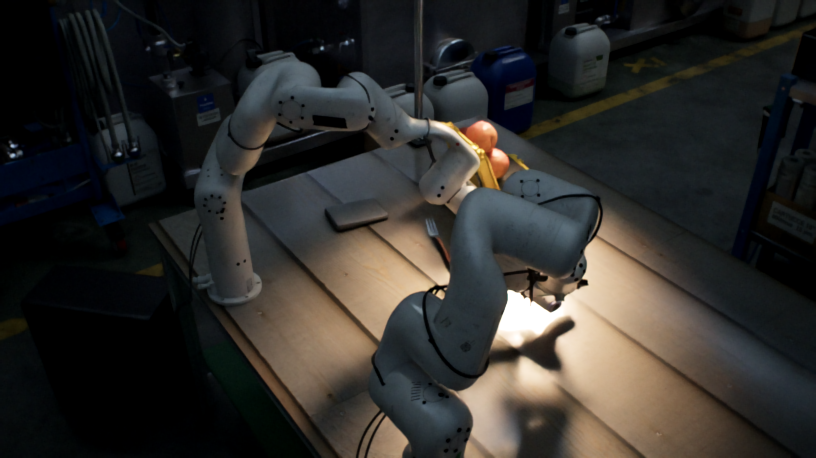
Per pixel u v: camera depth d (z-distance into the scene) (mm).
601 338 1619
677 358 1566
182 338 1754
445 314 1009
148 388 2296
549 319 1672
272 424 2049
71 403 2427
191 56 3264
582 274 1331
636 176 3608
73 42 2706
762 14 5040
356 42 3668
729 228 3235
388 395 1093
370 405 1466
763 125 2287
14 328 2730
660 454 1361
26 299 2205
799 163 2166
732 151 3812
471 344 1000
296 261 1858
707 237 3181
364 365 1557
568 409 1453
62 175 2930
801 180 2158
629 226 1974
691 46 5041
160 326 2226
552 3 4295
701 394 1481
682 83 4526
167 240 1937
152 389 2295
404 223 1994
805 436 1389
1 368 2560
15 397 2448
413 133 1508
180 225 1994
